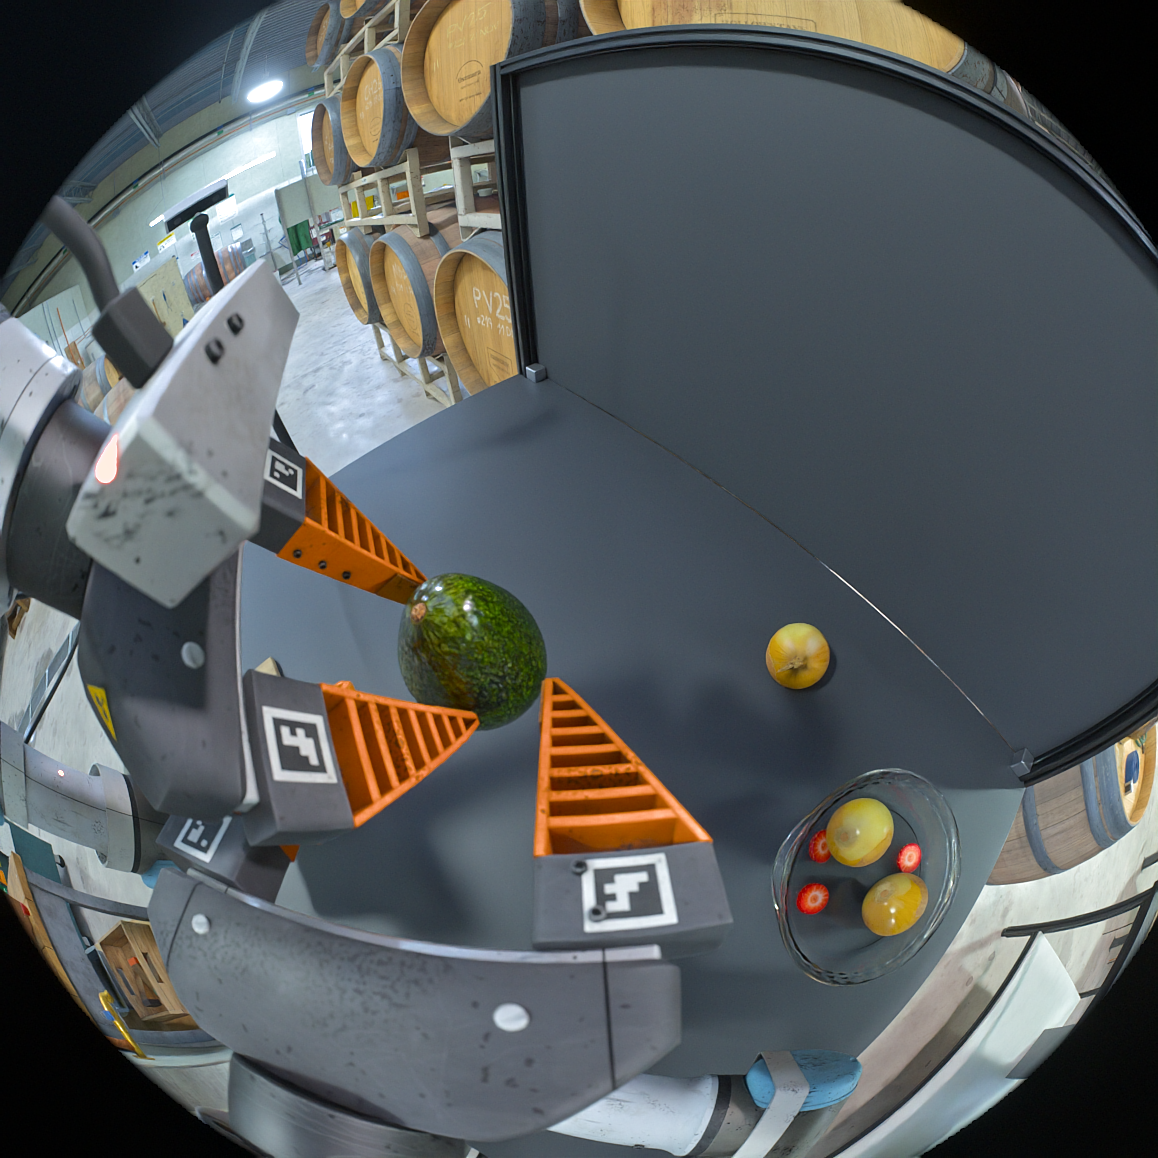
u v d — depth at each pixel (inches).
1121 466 5.34
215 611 2.94
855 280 11.37
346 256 66.29
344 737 4.09
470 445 27.14
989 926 23.93
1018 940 19.77
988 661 14.90
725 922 2.58
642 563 21.80
